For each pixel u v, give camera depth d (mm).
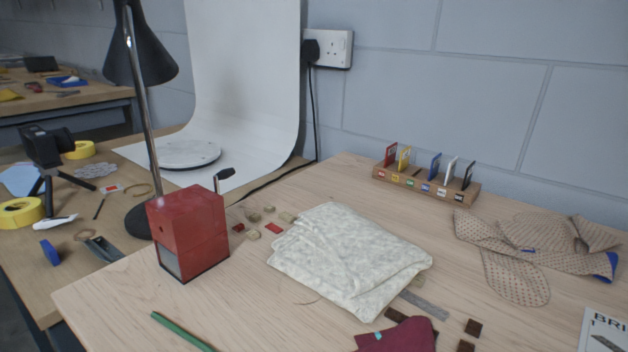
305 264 467
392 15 763
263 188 844
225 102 1139
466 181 659
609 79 572
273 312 415
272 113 1014
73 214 717
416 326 379
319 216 556
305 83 985
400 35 767
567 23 582
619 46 551
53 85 1564
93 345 369
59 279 542
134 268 482
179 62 1350
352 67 871
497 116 698
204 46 1110
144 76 597
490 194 711
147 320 400
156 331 387
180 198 454
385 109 852
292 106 954
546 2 590
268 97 1002
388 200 678
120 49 577
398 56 786
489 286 464
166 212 421
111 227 676
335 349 371
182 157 933
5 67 1989
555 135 646
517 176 712
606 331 399
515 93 664
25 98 1307
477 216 599
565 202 673
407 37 759
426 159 828
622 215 623
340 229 525
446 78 736
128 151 1045
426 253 478
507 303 436
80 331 385
